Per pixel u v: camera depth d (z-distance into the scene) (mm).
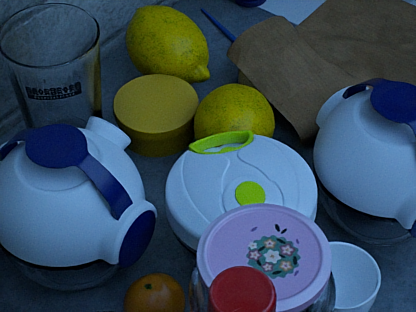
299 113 844
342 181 719
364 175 706
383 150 700
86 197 673
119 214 682
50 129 691
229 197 686
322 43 953
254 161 710
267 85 872
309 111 844
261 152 721
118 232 678
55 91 754
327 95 853
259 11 1007
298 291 534
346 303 731
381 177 701
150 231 720
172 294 691
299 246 558
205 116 799
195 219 682
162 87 865
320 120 785
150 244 780
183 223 684
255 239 562
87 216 673
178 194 699
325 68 869
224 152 724
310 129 838
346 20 983
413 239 782
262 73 877
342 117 731
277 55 880
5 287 750
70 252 678
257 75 877
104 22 963
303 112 844
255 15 1002
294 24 991
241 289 431
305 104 850
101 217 678
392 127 716
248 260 550
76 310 734
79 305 737
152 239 784
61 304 738
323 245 557
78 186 673
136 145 847
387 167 699
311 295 533
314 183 711
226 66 943
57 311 733
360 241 781
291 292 534
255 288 432
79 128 725
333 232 788
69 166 666
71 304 738
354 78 875
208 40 973
